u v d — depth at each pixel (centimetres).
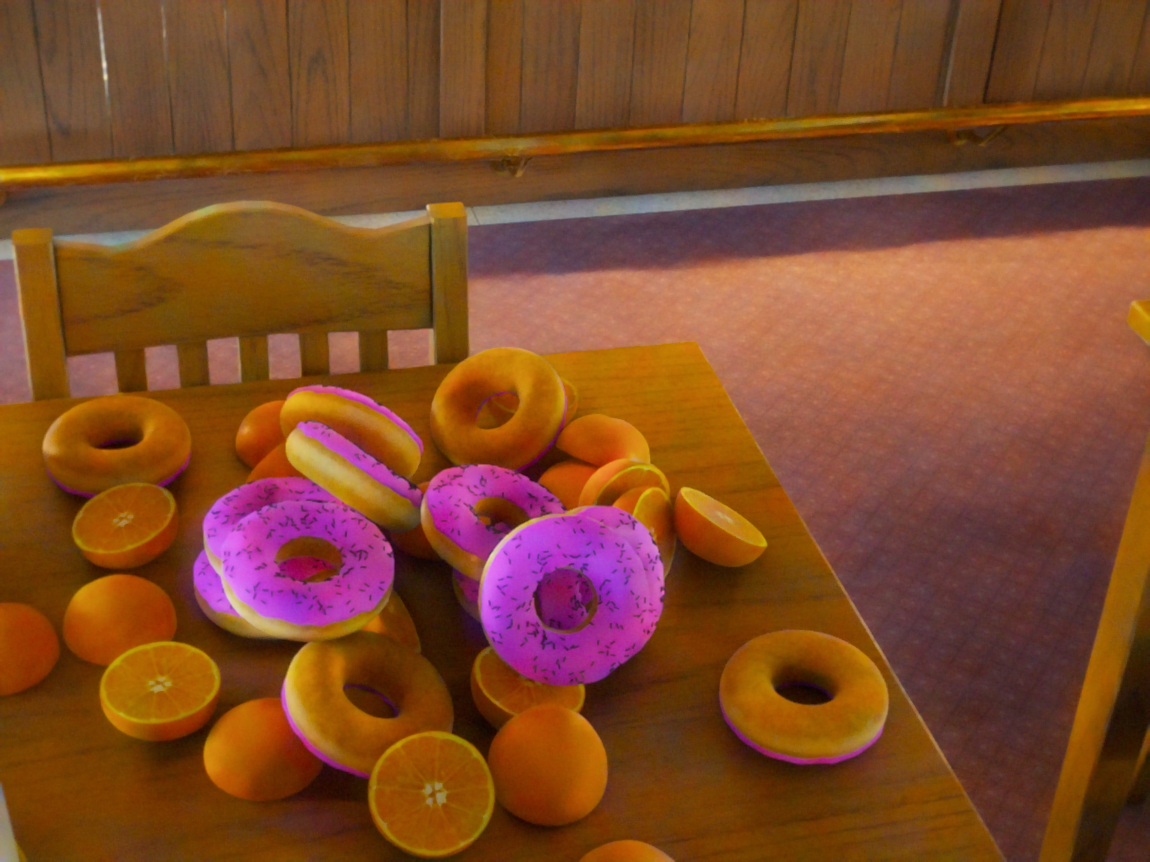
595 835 103.8
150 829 102.5
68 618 114.6
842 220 336.7
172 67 306.4
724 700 110.8
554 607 111.2
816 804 106.8
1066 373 294.2
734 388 285.5
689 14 325.2
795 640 113.8
